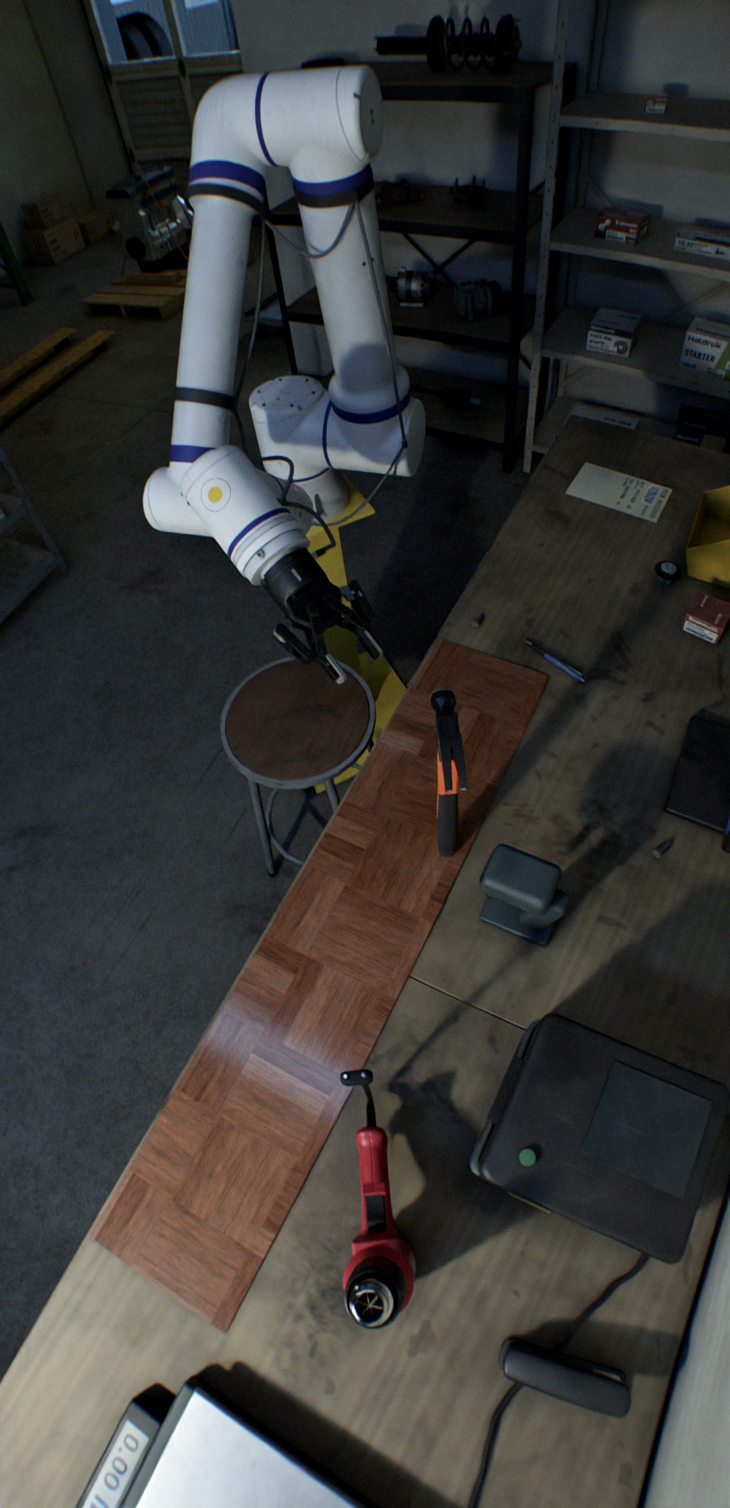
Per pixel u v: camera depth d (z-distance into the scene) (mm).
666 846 1021
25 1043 1784
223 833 2109
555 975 940
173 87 4549
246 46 2322
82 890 2034
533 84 1742
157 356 3948
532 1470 630
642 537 1409
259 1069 896
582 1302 716
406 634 2493
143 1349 714
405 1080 879
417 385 3187
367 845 1068
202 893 2004
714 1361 615
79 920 1980
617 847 1037
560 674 1224
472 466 3025
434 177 2481
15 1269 1467
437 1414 665
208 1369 701
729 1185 785
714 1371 606
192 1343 717
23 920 1990
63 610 2722
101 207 5760
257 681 1576
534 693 1202
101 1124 1658
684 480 1511
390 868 1045
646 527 1426
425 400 3103
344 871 1047
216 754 2270
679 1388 655
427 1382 683
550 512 1470
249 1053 908
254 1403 680
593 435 1626
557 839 1052
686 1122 680
